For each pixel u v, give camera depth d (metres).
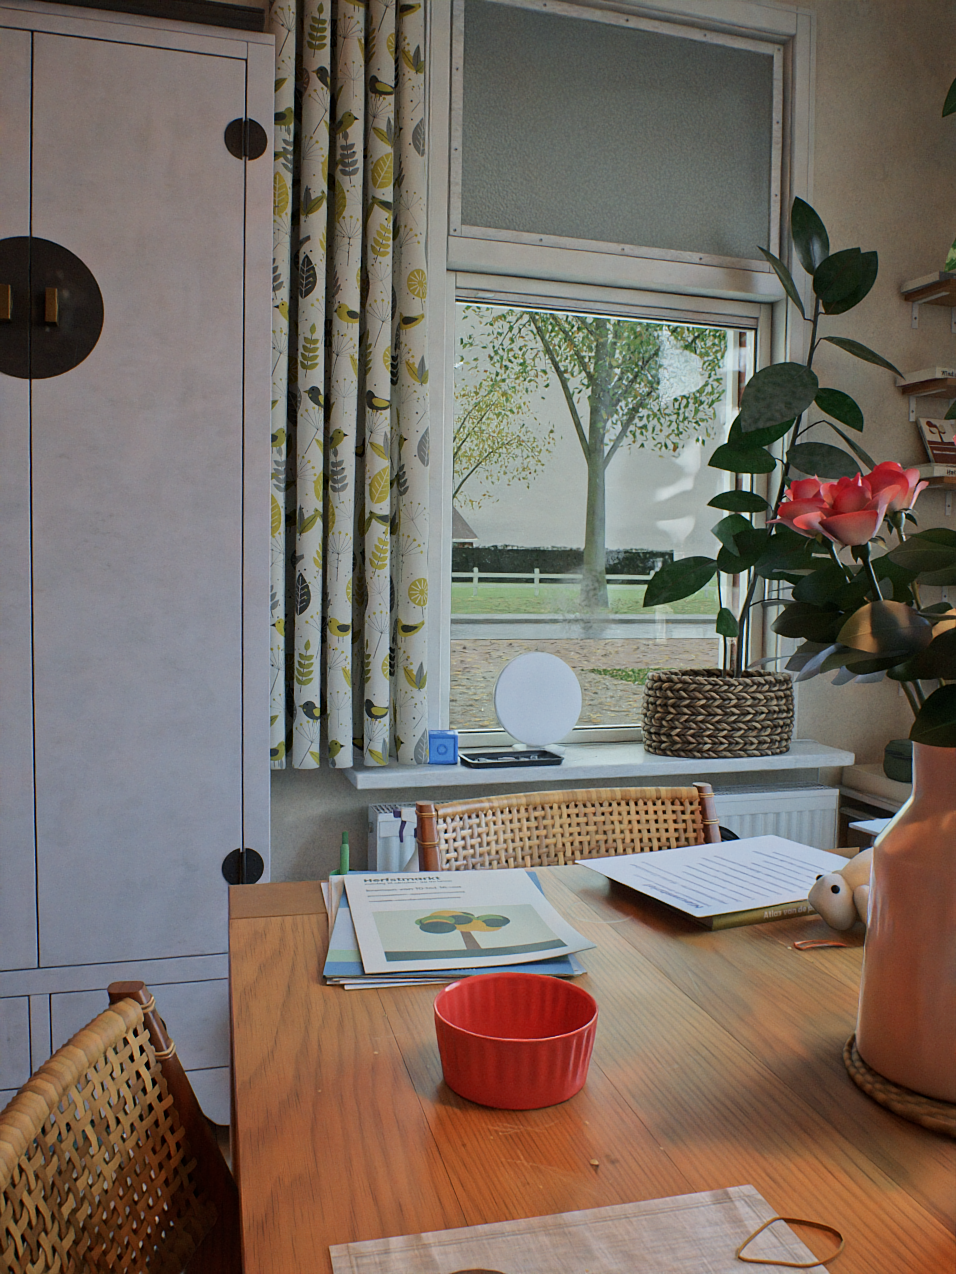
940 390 2.618
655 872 1.123
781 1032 0.770
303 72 2.066
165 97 1.742
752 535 2.372
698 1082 0.692
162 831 1.823
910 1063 0.659
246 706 1.850
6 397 1.703
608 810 1.457
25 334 1.703
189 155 1.760
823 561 0.757
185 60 1.747
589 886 1.129
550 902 1.072
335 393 2.106
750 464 2.394
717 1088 0.684
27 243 1.694
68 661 1.759
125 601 1.780
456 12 2.322
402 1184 0.570
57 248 1.708
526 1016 0.747
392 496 2.285
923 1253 0.513
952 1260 0.507
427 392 2.172
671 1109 0.656
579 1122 0.639
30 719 1.747
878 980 0.686
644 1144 0.615
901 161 2.667
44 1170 0.572
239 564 1.831
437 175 2.299
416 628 2.185
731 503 2.448
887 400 2.701
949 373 2.574
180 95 1.749
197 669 1.822
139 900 1.819
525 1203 0.554
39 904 1.771
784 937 0.975
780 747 2.472
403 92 2.107
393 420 2.272
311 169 2.058
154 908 1.828
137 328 1.755
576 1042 0.659
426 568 2.193
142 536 1.781
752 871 1.132
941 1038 0.647
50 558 1.740
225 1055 1.881
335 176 2.102
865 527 0.626
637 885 1.069
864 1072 0.691
